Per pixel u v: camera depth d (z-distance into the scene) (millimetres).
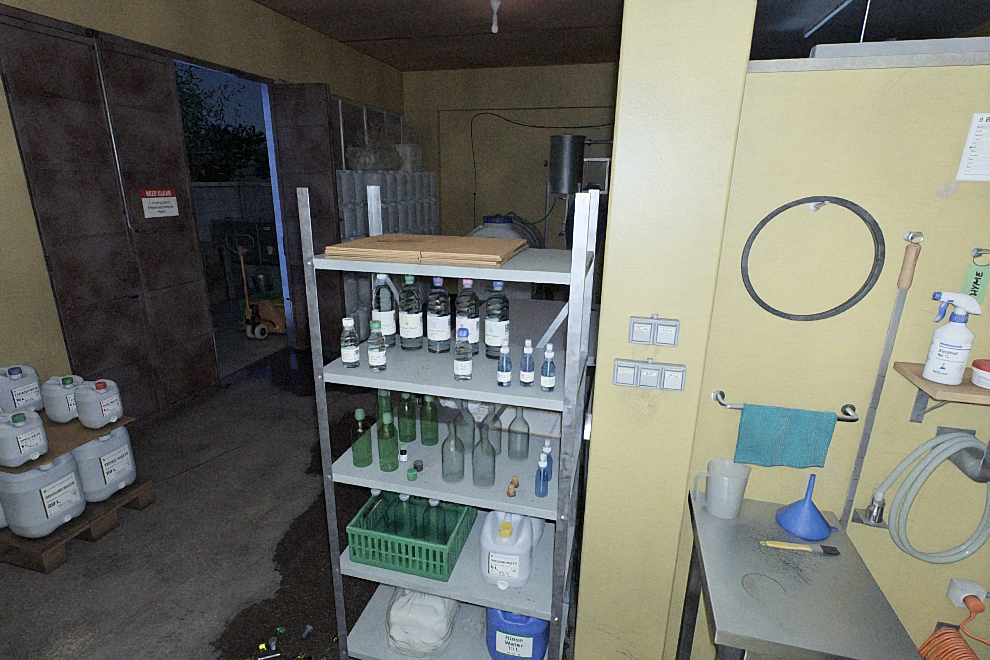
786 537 1447
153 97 3697
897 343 1394
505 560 1654
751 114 1336
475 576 1769
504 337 1694
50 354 3112
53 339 3121
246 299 5675
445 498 1604
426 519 2048
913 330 1376
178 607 2238
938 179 1271
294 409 4140
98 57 3247
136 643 2064
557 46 5934
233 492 3051
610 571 1680
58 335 3147
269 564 2491
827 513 1553
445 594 1713
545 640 1813
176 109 3857
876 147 1286
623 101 1289
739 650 1180
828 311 1380
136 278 3656
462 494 1591
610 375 1496
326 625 2157
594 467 1591
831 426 1421
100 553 2550
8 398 2688
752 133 1347
